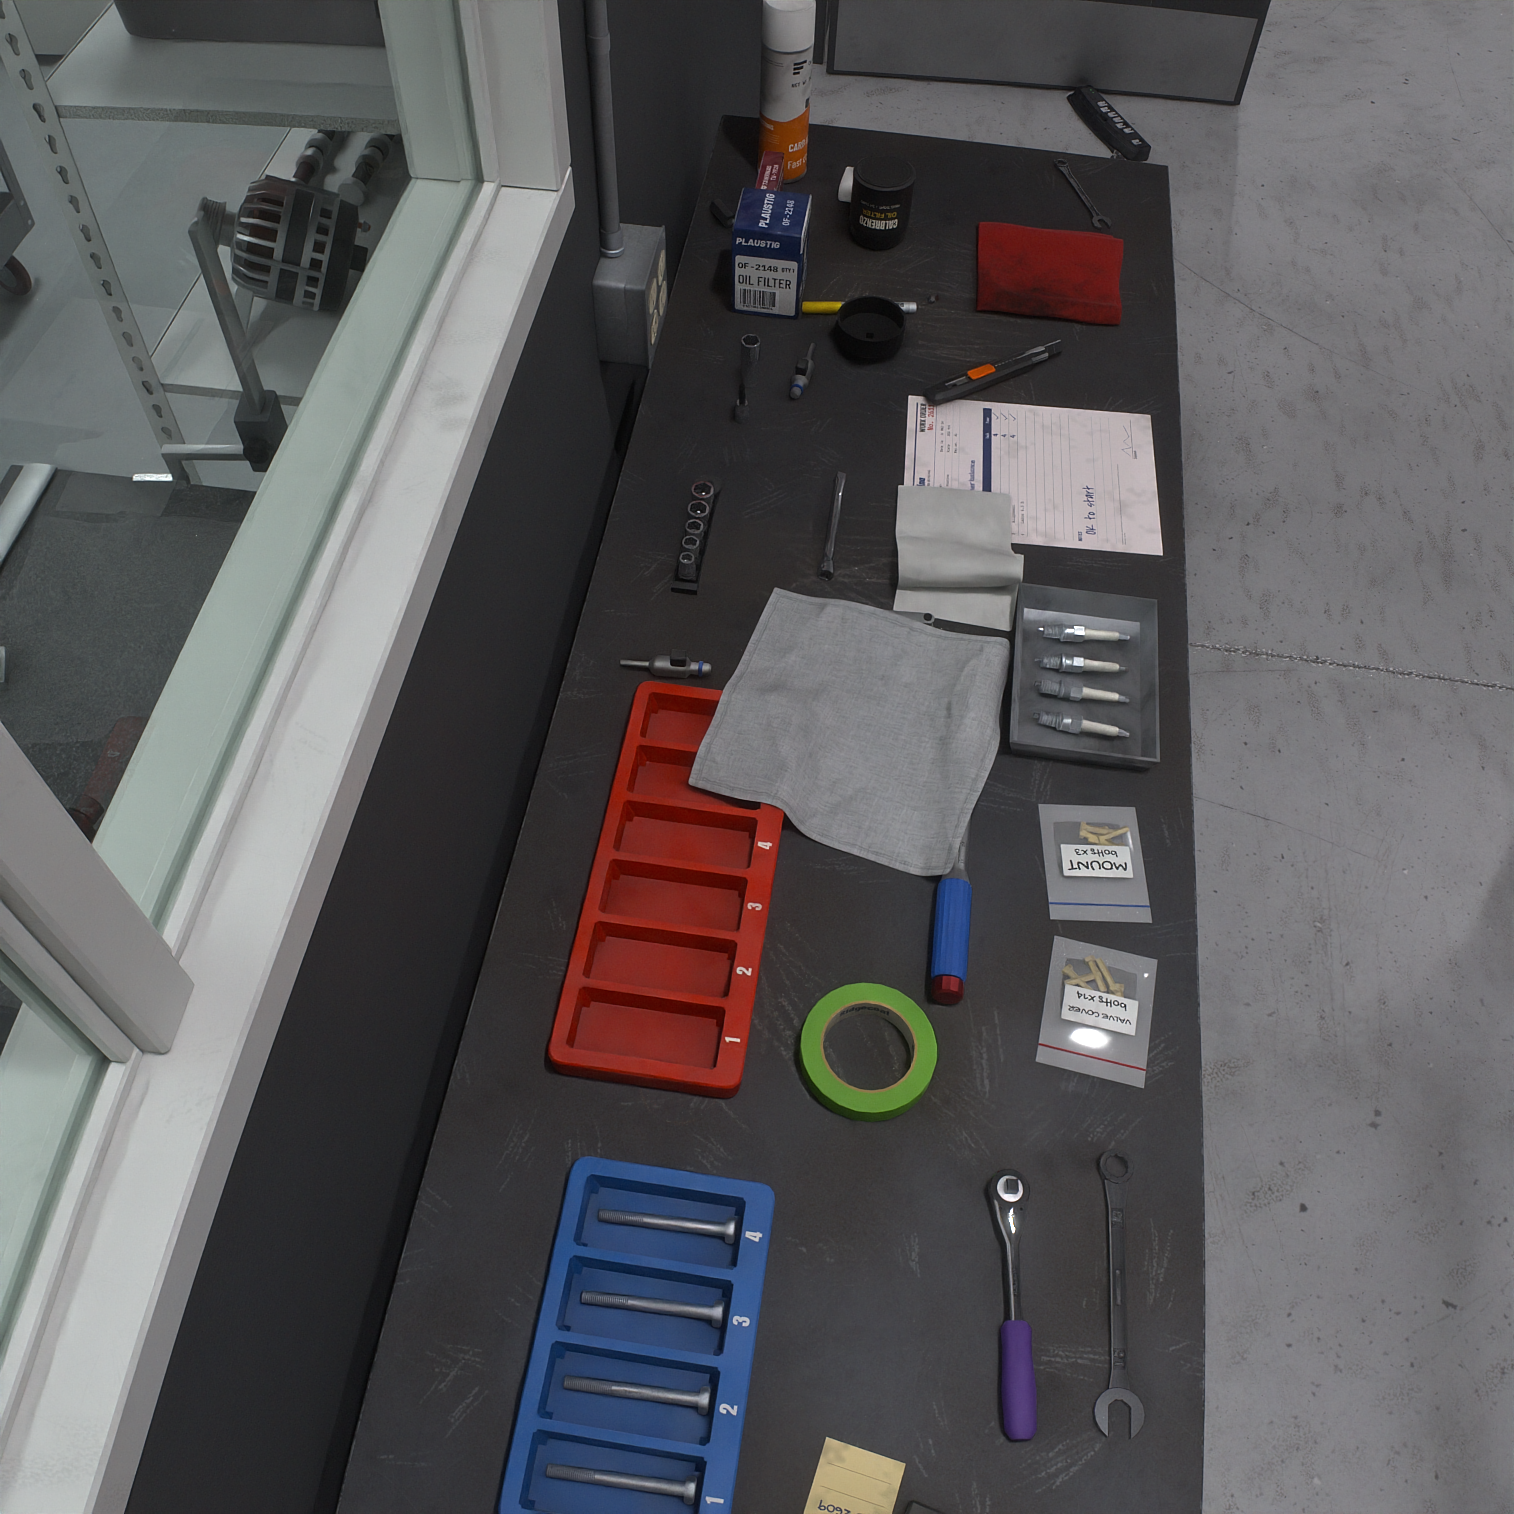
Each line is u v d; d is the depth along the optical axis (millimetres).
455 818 1118
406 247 1107
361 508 939
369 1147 1009
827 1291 1049
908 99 3510
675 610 1412
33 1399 631
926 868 1245
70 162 1366
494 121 1101
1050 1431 997
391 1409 994
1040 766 1318
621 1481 957
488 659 1152
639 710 1305
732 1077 1108
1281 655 2540
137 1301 660
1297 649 2548
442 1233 1066
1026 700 1355
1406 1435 1804
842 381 1607
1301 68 3683
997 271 1705
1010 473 1530
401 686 938
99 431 2789
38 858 580
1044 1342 1032
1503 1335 1877
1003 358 1614
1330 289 3135
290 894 785
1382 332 3058
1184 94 3531
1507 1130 2047
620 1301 1027
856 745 1322
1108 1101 1137
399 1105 1072
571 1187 1057
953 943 1177
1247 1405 1829
